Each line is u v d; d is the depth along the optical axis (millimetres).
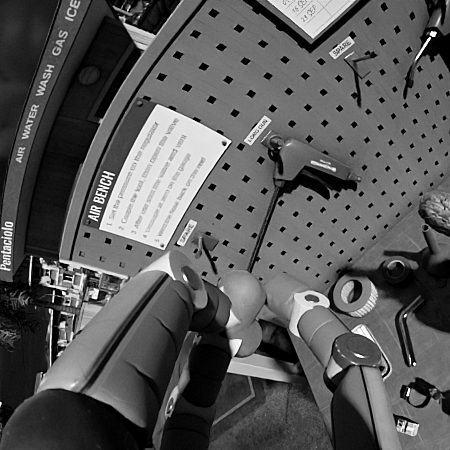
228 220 369
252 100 202
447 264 323
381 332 445
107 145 212
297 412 1660
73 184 1652
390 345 427
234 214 361
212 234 386
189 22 83
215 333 95
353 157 290
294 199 354
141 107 179
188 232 371
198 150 256
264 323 2060
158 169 266
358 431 59
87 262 358
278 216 379
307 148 258
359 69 145
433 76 119
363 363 75
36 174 1435
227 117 221
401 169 304
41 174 1481
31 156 1111
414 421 373
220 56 136
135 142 221
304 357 599
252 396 2055
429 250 328
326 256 476
